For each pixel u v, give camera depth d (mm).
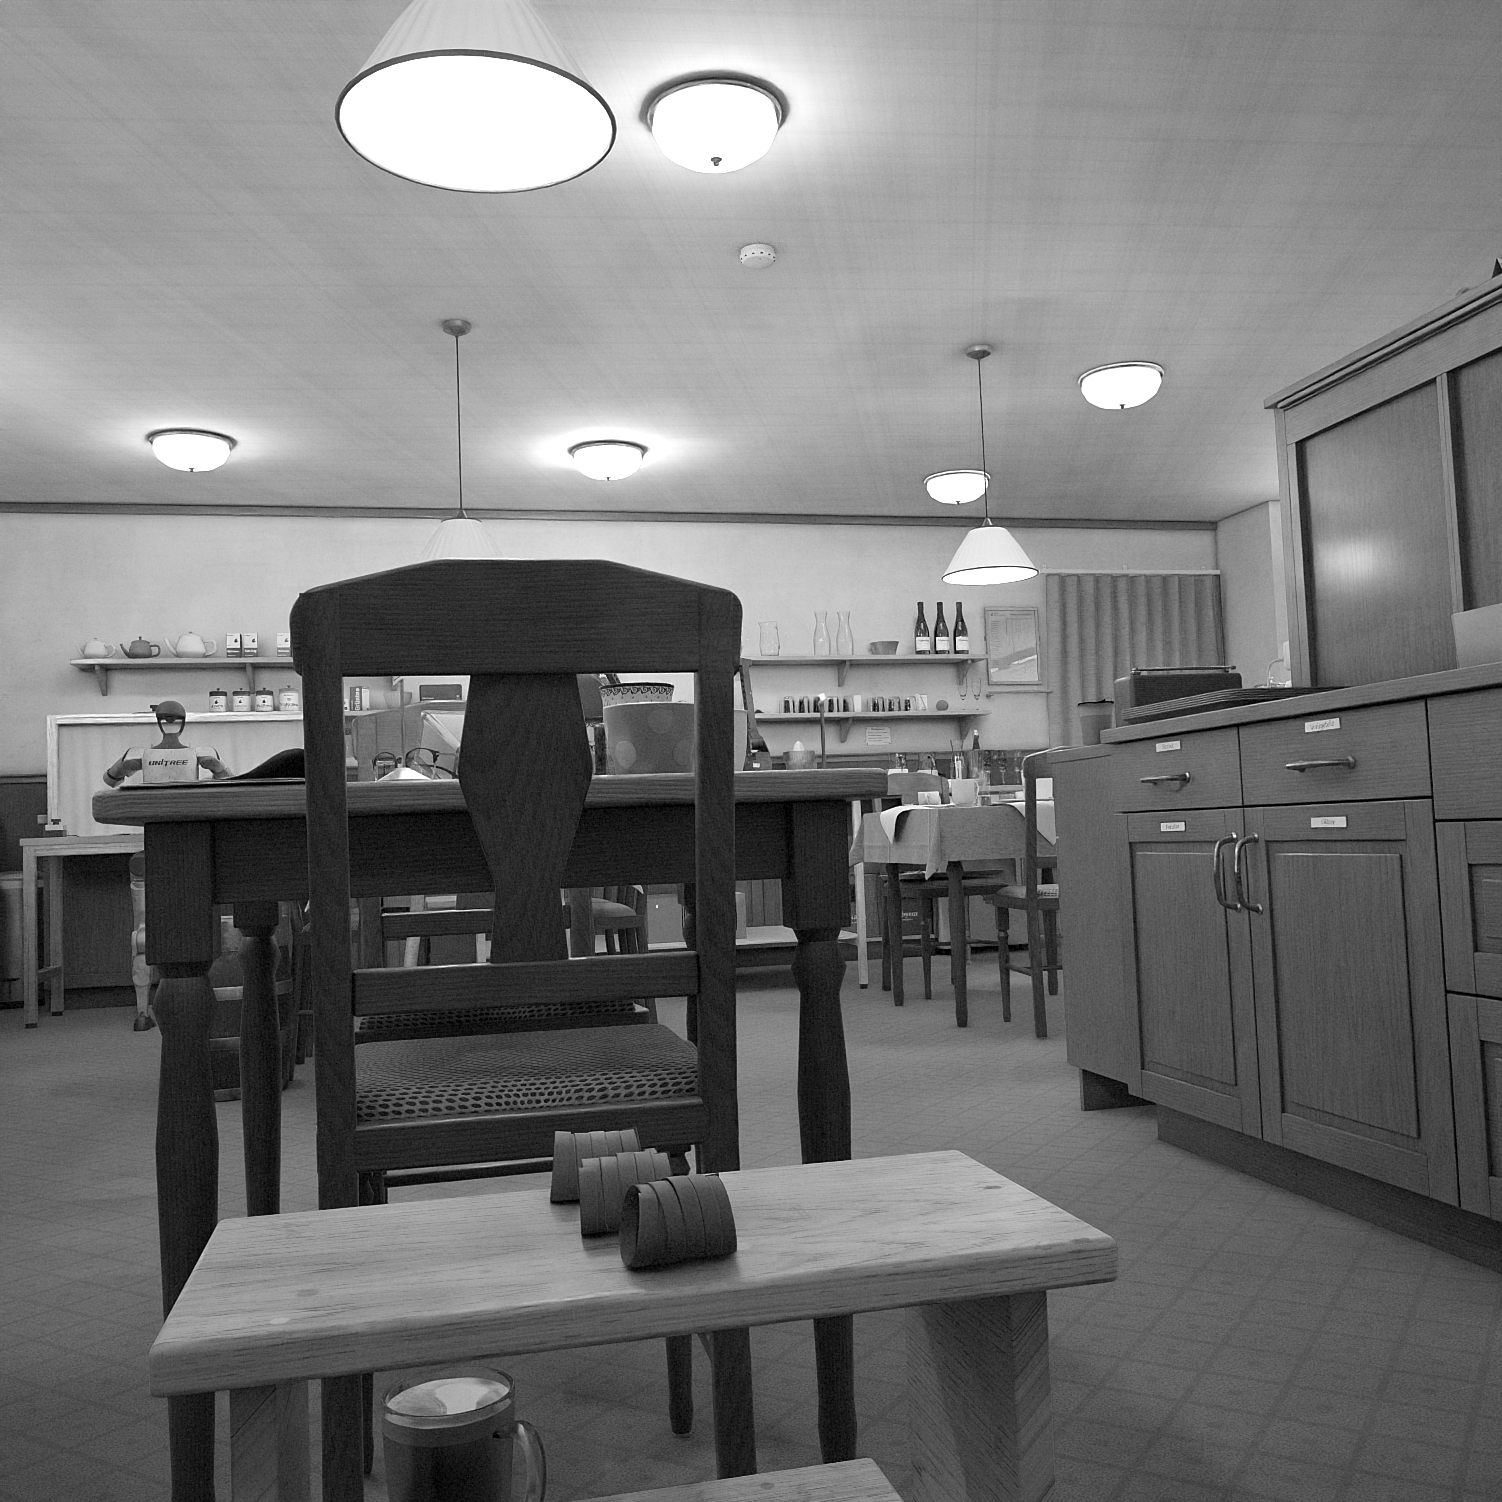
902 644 8085
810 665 7947
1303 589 3084
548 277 4484
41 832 6954
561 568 1200
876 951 7412
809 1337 1888
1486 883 1957
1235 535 8393
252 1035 1969
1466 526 2621
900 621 8092
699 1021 1271
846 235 4254
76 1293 2197
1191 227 4288
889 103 3488
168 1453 1594
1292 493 3114
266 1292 582
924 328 5073
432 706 2329
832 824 1505
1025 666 8248
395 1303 562
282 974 4007
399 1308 555
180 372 5226
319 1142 1193
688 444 6456
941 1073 3885
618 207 4006
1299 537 3093
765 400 5845
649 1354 1848
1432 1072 2067
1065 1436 1551
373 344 5018
